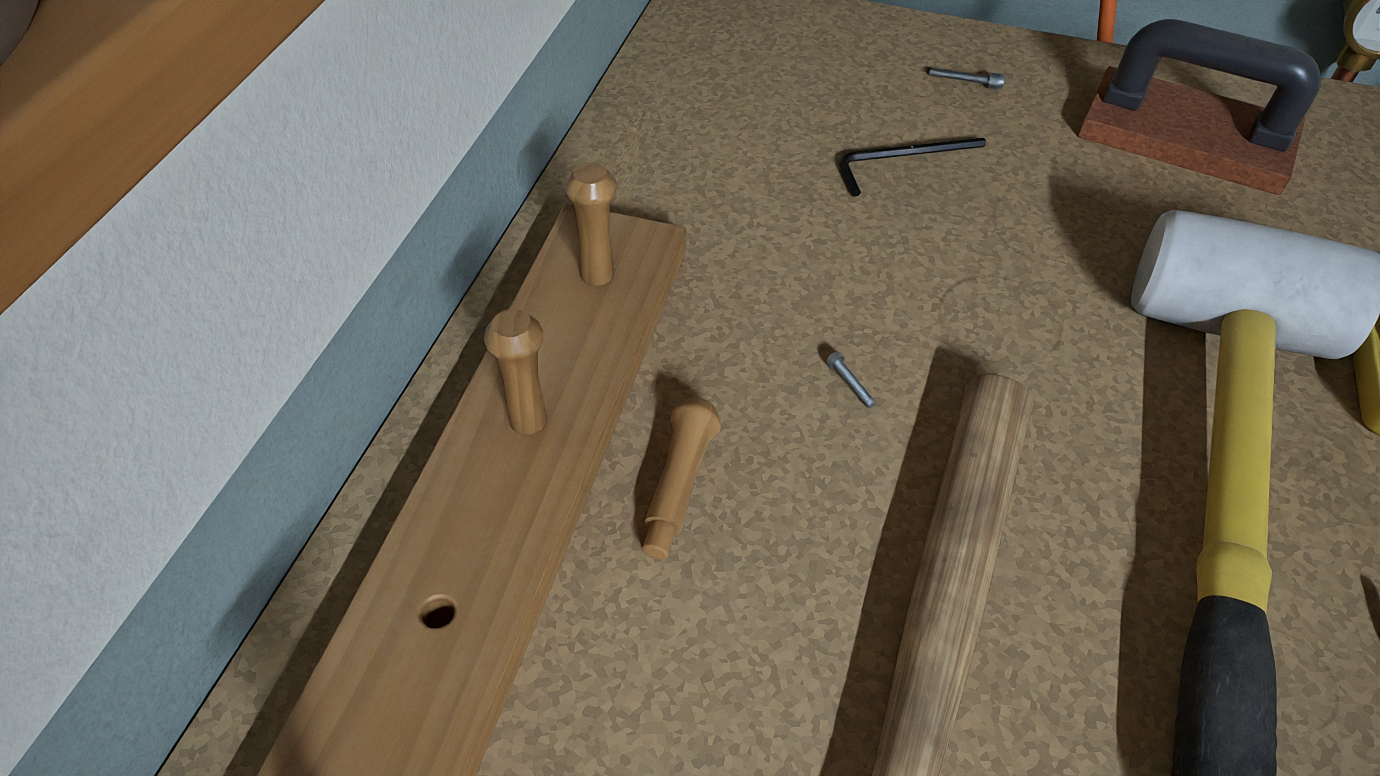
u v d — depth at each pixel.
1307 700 0.412
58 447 0.299
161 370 0.333
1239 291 0.498
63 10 0.132
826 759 0.392
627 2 0.690
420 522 0.431
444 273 0.517
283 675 0.408
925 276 0.560
